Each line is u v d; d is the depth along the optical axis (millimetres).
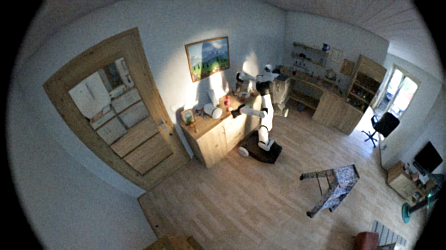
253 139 2172
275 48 2457
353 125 1967
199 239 1211
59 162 404
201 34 1194
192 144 1734
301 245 1001
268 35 2044
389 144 1362
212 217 1445
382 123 1440
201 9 1002
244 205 1551
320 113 2388
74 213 307
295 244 1034
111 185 1110
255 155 1988
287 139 2344
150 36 840
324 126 2507
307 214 1274
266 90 1133
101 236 407
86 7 231
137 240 773
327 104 2156
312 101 2687
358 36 1221
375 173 1381
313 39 2027
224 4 1125
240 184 1791
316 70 2408
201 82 1565
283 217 1353
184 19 960
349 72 1792
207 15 1092
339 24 1387
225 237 1234
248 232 1266
